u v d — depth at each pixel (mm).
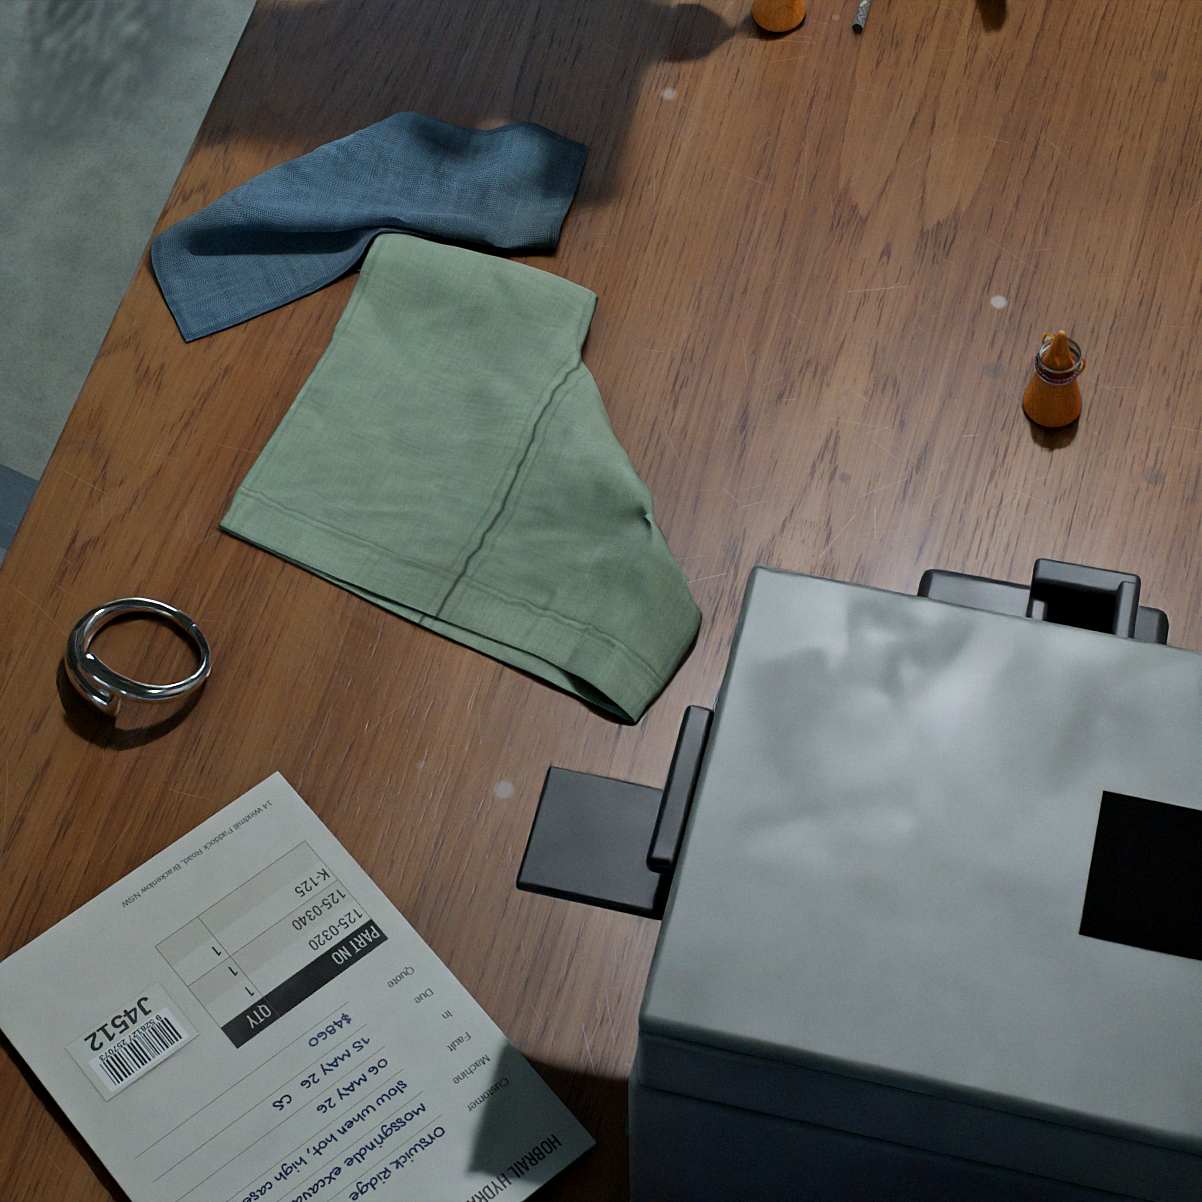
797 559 1500
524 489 1505
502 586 1487
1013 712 1279
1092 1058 1194
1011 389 1554
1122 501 1516
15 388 2529
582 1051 1359
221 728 1451
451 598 1485
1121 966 1215
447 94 1666
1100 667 1290
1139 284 1590
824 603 1309
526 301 1573
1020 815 1252
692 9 1698
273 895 1400
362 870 1406
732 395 1554
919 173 1632
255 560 1503
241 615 1486
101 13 2755
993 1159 1214
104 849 1417
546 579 1487
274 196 1606
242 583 1496
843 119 1653
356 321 1578
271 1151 1330
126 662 1472
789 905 1231
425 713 1454
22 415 2514
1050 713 1278
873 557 1500
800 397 1553
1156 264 1597
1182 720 1276
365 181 1619
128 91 2705
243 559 1503
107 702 1444
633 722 1450
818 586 1314
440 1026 1362
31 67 2721
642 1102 1246
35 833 1422
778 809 1255
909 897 1232
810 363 1564
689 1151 1264
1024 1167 1213
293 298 1589
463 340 1570
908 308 1583
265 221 1596
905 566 1497
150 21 2749
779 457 1533
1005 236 1608
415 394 1553
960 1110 1195
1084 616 1438
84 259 2602
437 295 1579
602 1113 1343
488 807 1427
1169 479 1523
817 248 1605
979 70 1671
